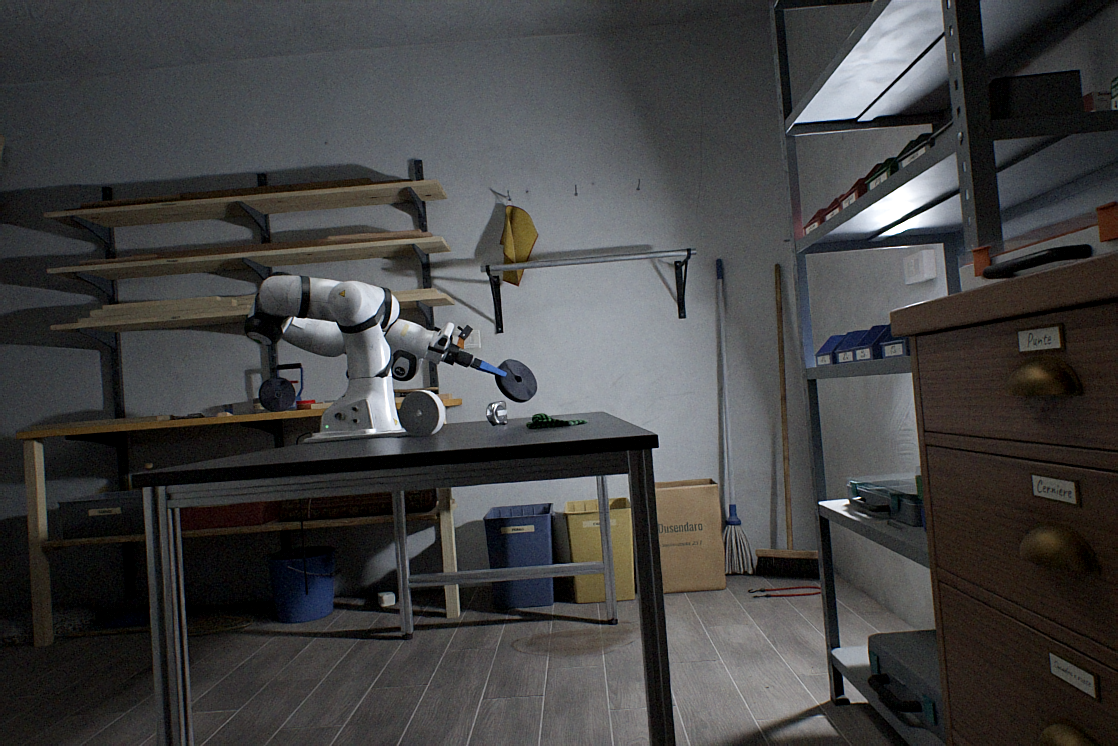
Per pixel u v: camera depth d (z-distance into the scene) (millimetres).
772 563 2990
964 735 923
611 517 2826
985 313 771
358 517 2865
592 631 2494
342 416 1817
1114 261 585
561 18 3154
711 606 2674
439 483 1080
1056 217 1490
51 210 3335
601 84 3280
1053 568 720
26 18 2856
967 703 909
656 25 3277
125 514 2872
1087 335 647
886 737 1619
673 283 3245
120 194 3330
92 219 3152
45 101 3353
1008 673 813
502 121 3288
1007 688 817
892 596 2444
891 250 2252
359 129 3306
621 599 2828
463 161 3288
